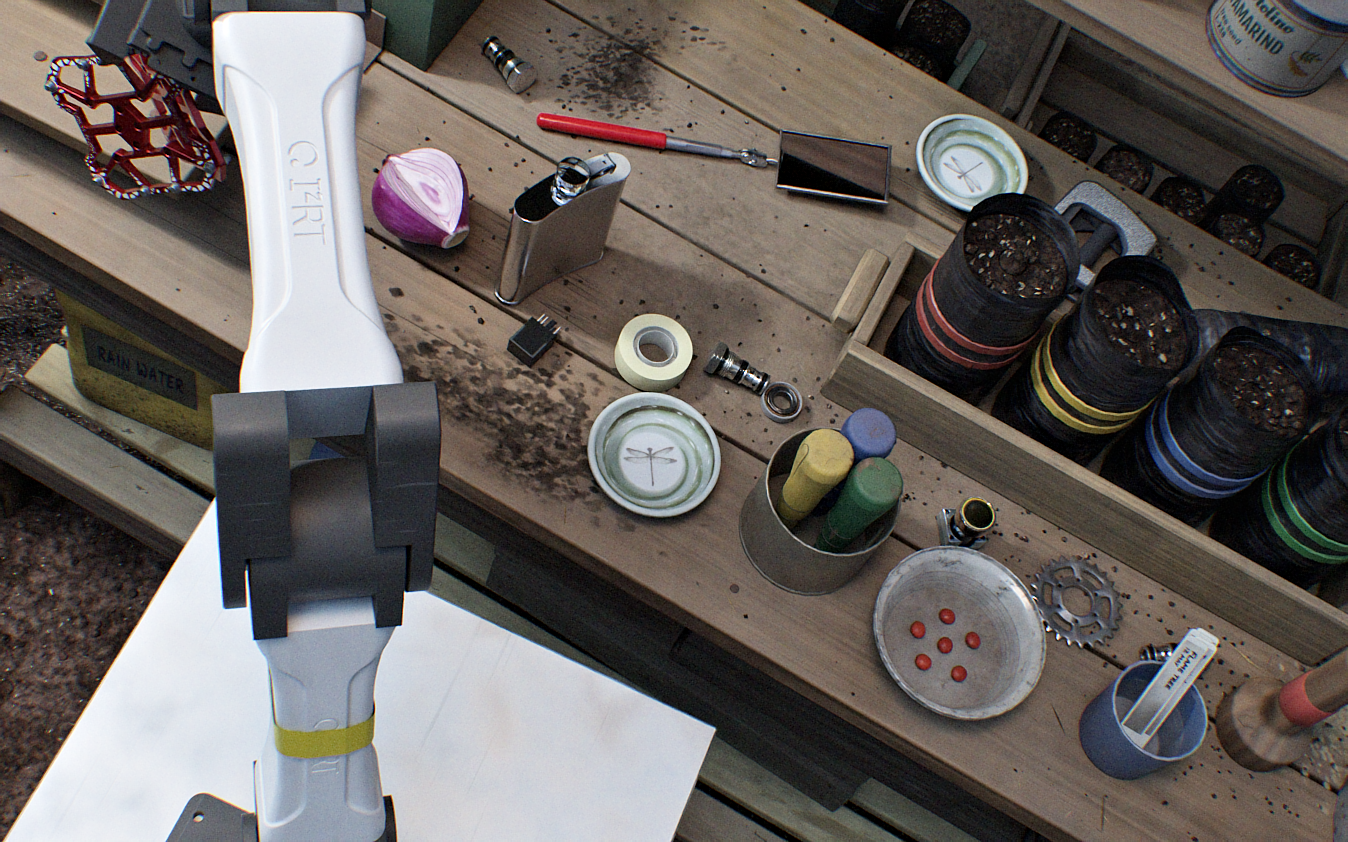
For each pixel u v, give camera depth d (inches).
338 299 27.49
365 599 30.40
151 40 35.42
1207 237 56.27
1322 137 44.03
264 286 27.39
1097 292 45.83
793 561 45.43
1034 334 46.78
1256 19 42.87
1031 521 49.76
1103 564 49.64
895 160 54.80
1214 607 49.39
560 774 43.30
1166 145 88.82
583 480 47.12
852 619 47.02
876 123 55.33
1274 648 49.63
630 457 47.35
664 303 50.36
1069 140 80.74
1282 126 44.06
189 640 42.74
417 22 50.45
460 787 42.58
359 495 28.71
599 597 51.43
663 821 43.34
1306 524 45.94
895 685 46.41
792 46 56.03
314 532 28.36
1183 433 45.89
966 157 55.02
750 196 52.85
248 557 27.84
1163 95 88.66
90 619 73.09
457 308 48.71
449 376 47.66
